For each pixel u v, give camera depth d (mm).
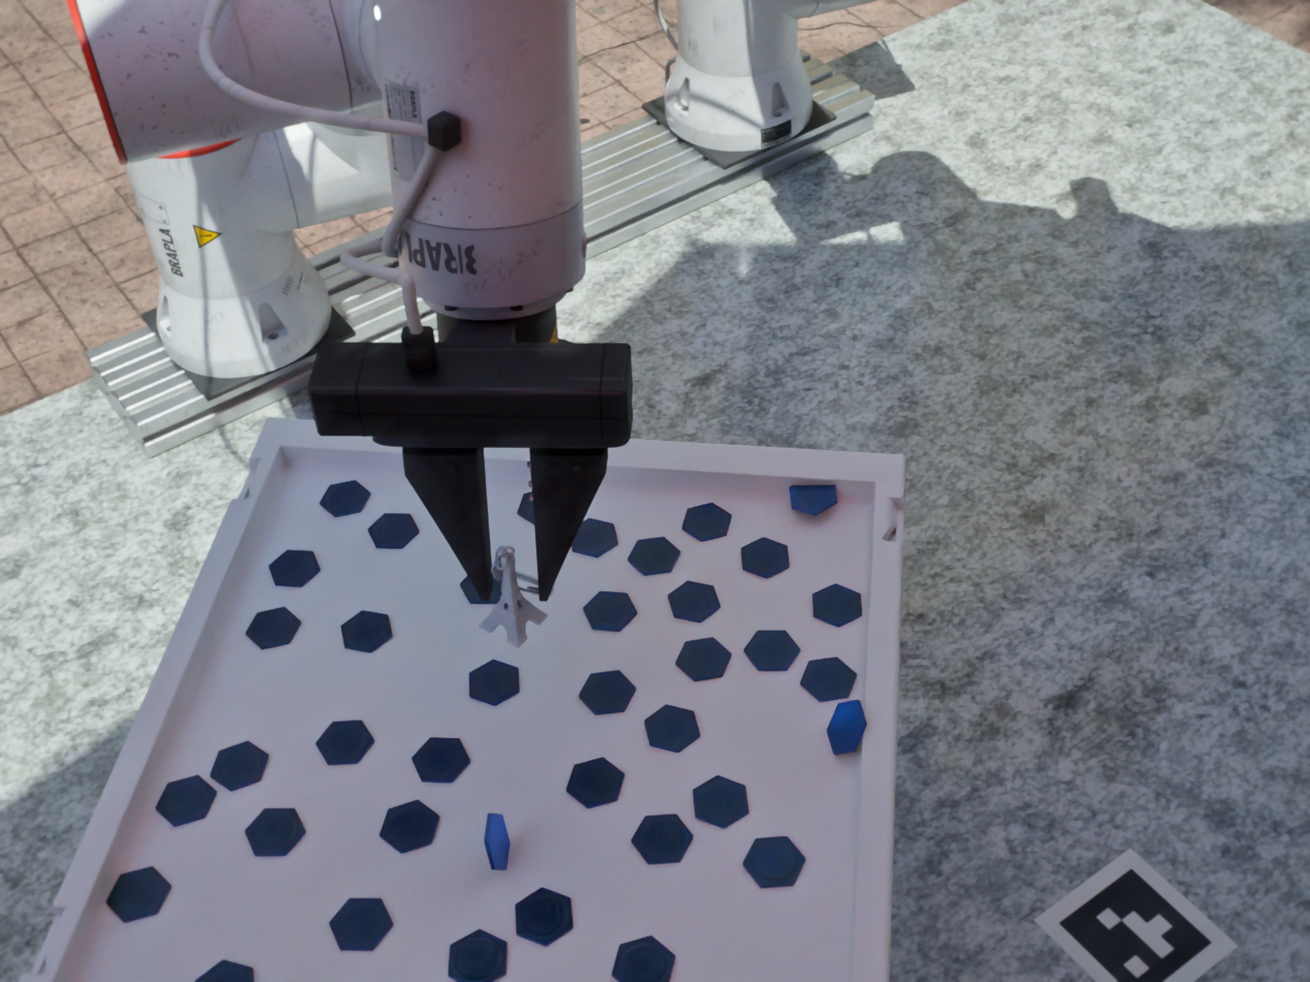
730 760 810
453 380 631
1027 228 1567
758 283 1528
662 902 756
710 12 1520
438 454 730
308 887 771
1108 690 1178
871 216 1593
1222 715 1158
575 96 653
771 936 742
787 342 1466
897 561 878
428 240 657
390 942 748
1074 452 1351
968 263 1534
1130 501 1309
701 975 730
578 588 895
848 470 928
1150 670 1189
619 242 1576
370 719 838
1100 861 1080
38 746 1187
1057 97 1724
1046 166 1638
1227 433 1358
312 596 900
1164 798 1112
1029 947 1039
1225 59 1760
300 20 687
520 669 857
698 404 1413
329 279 1495
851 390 1417
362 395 630
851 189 1626
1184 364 1420
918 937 1048
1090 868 1077
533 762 815
